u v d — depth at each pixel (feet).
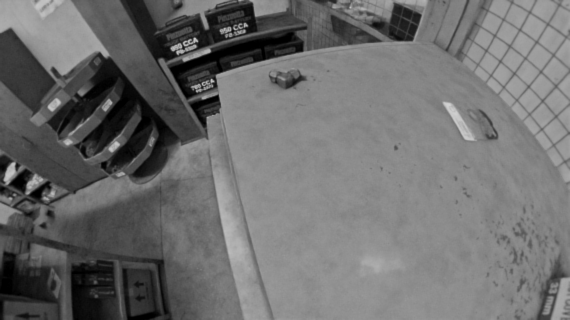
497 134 0.552
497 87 0.935
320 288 0.442
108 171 4.228
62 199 5.368
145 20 3.147
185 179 5.042
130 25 2.298
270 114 0.830
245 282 0.671
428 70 0.922
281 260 0.502
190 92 4.349
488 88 0.785
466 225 0.425
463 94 0.770
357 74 0.932
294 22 3.709
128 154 4.494
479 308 0.256
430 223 0.470
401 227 0.489
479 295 0.281
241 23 3.293
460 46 0.961
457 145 0.600
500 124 0.606
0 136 2.031
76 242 4.219
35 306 0.783
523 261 0.250
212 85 4.414
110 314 1.928
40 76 2.524
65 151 3.742
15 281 1.165
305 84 0.923
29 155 3.068
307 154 0.688
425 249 0.432
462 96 0.761
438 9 0.952
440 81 0.851
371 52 1.072
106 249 4.058
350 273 0.450
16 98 1.849
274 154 0.708
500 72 0.841
